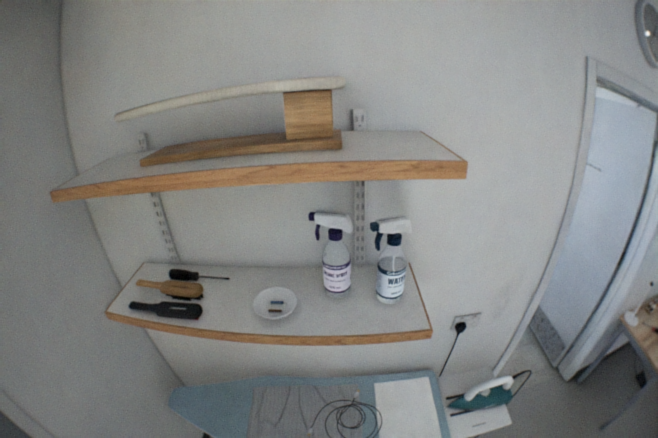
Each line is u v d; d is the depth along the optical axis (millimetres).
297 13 528
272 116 638
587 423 963
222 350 1041
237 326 598
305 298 686
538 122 617
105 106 601
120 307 616
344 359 1038
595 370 1332
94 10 457
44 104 487
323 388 950
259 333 581
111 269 862
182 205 743
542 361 1634
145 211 753
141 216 761
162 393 1022
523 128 628
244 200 735
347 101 622
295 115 471
